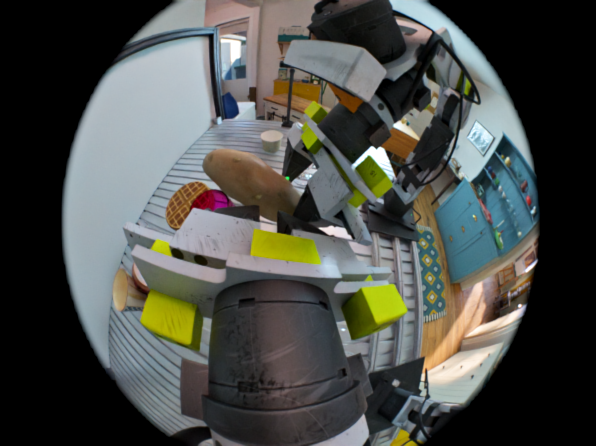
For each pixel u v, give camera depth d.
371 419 0.124
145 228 0.054
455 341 0.803
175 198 0.373
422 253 1.464
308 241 0.068
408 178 0.331
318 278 0.053
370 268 0.104
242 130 0.682
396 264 0.383
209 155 0.130
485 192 0.934
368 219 0.432
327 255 0.083
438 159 0.229
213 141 0.608
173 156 0.484
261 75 1.937
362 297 0.063
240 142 0.610
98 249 0.136
